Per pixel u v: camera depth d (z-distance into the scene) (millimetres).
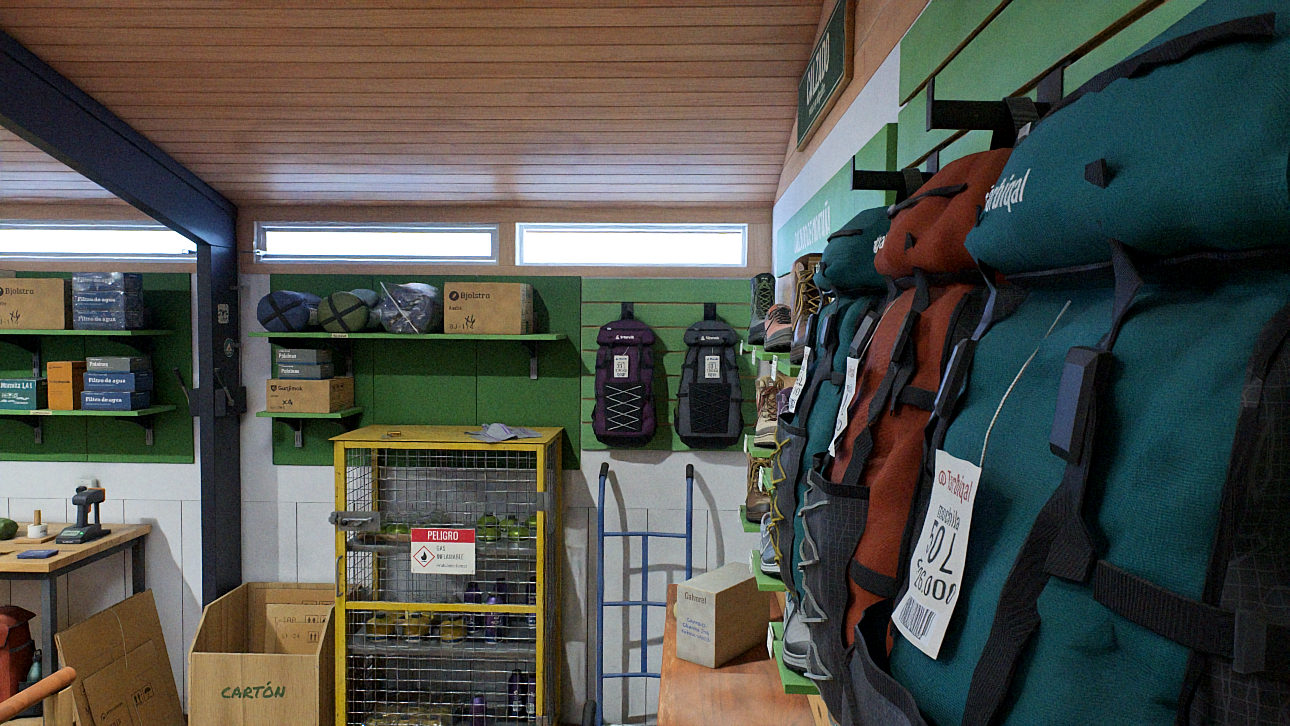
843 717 466
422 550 3222
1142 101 324
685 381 3431
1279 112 274
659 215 3552
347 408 3565
